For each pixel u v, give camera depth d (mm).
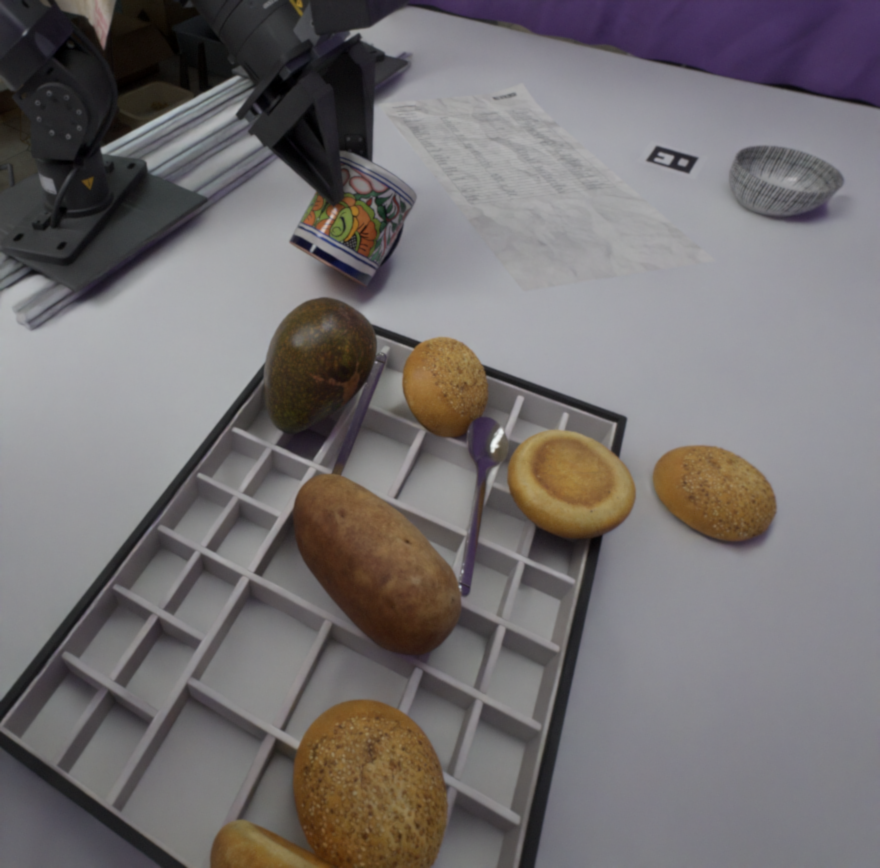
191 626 378
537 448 403
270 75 469
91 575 410
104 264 591
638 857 314
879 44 881
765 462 481
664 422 507
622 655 381
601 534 372
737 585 413
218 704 332
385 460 464
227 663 364
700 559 425
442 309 596
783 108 906
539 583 392
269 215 699
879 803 333
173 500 405
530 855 278
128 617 381
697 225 701
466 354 452
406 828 265
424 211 710
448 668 364
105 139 2301
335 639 373
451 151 805
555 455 400
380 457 466
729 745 349
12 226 631
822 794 335
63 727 339
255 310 591
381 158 790
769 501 422
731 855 316
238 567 381
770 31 925
